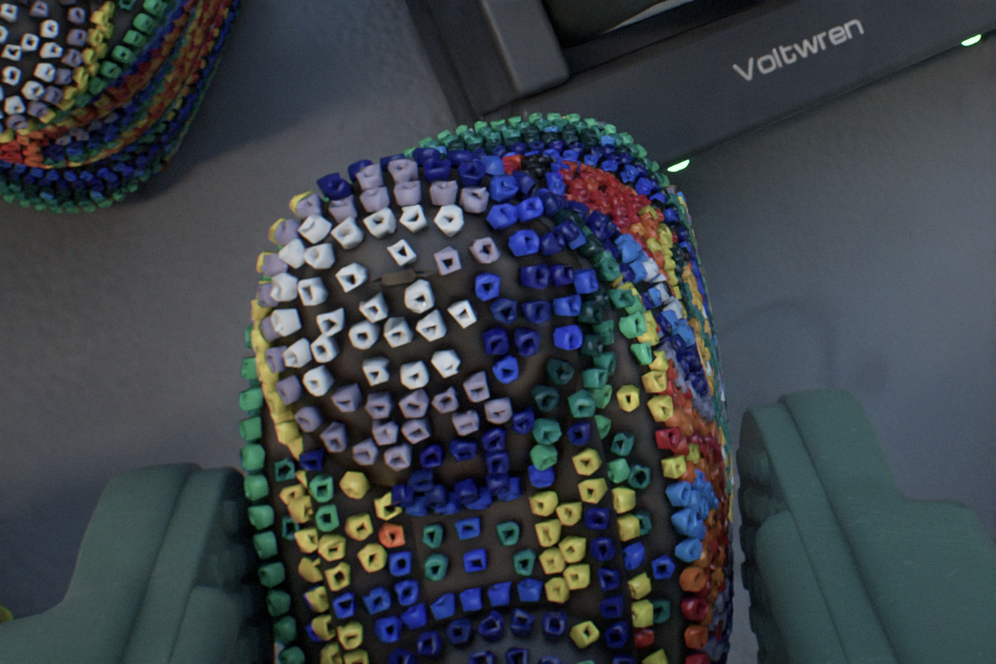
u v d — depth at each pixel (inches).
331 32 11.92
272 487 4.91
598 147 7.94
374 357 4.55
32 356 10.78
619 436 4.94
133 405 11.04
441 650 4.82
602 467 4.85
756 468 5.18
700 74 11.13
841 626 4.07
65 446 10.82
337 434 4.62
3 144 8.63
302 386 4.66
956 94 14.36
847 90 11.73
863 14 11.76
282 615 5.06
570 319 4.78
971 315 14.20
